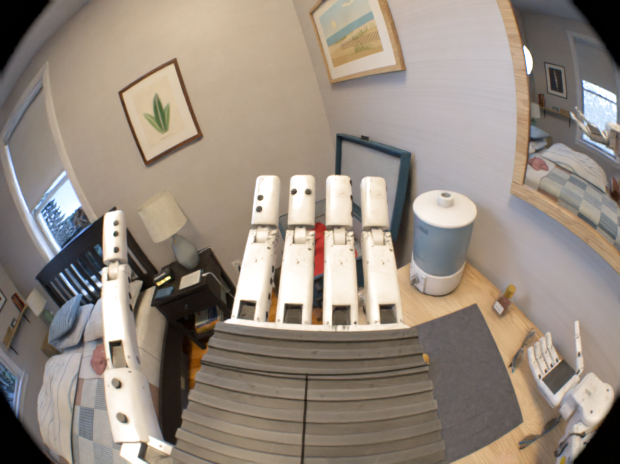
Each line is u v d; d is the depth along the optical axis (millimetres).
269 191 118
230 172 1234
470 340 384
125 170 976
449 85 392
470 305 456
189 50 785
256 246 108
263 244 108
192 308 1155
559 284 251
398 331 67
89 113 689
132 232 1166
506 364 292
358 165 981
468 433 214
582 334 157
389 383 52
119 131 850
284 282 96
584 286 173
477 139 399
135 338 67
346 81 837
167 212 985
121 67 654
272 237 111
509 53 187
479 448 171
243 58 919
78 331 834
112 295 68
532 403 176
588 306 154
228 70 931
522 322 345
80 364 684
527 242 343
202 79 908
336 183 117
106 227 81
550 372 162
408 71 492
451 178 550
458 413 263
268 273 100
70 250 909
